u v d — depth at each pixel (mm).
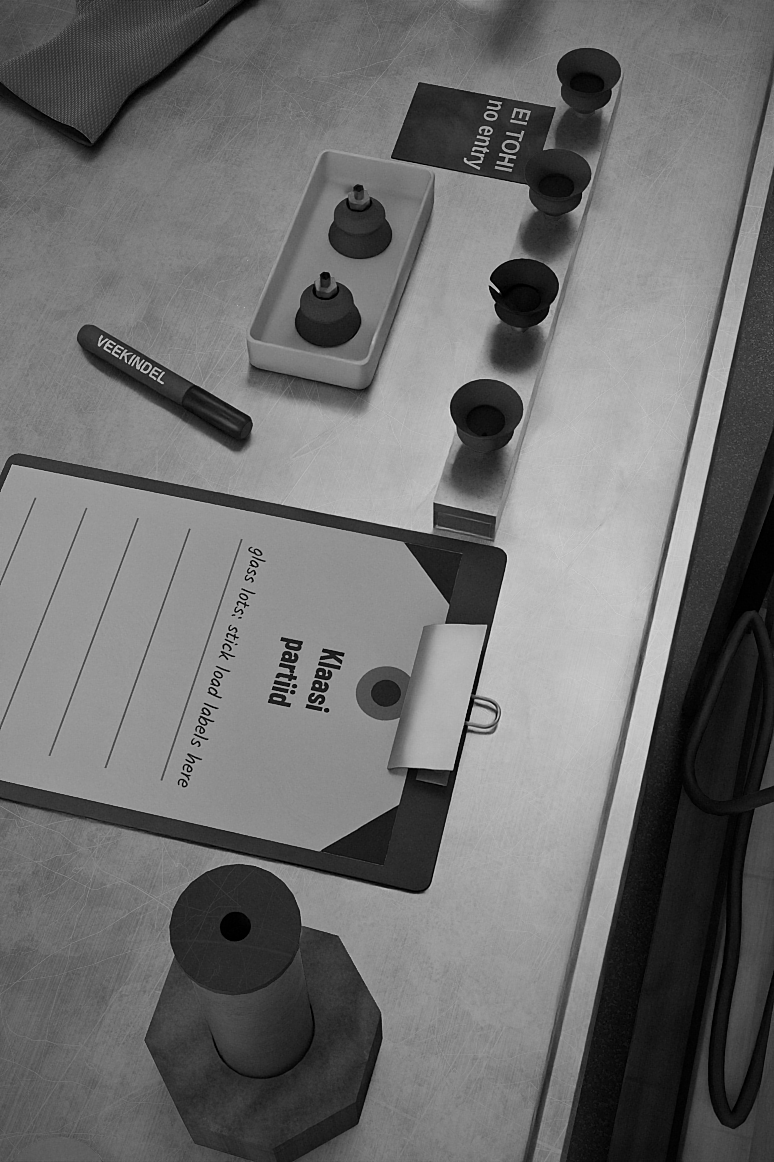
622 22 1268
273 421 1080
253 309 1128
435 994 887
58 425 1081
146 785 947
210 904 700
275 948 690
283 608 1005
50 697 976
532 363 1064
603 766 954
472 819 938
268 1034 756
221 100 1230
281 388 1094
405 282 1131
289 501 1048
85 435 1076
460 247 1154
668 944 1658
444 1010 883
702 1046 873
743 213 1061
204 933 694
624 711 971
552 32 1263
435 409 1084
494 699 976
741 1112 846
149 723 967
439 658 974
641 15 1271
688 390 1089
